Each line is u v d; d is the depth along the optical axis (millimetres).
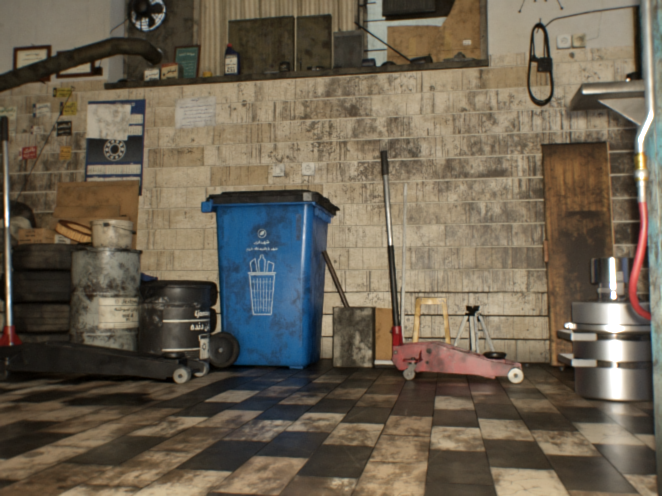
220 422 1999
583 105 1304
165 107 4351
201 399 2441
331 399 2448
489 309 3866
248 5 4520
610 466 1492
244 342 3525
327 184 4106
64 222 3996
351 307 3567
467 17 4215
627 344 2405
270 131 4203
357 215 4055
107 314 3367
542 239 3841
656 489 1315
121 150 4385
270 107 4215
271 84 4226
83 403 2340
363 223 4045
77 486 1326
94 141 4427
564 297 3641
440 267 3937
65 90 4498
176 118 4329
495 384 2876
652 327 1246
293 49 4318
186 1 4630
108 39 4338
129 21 4644
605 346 2433
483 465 1498
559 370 3426
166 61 4622
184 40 4609
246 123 4237
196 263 4226
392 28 4370
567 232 3701
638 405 2330
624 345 2407
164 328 3189
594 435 1825
